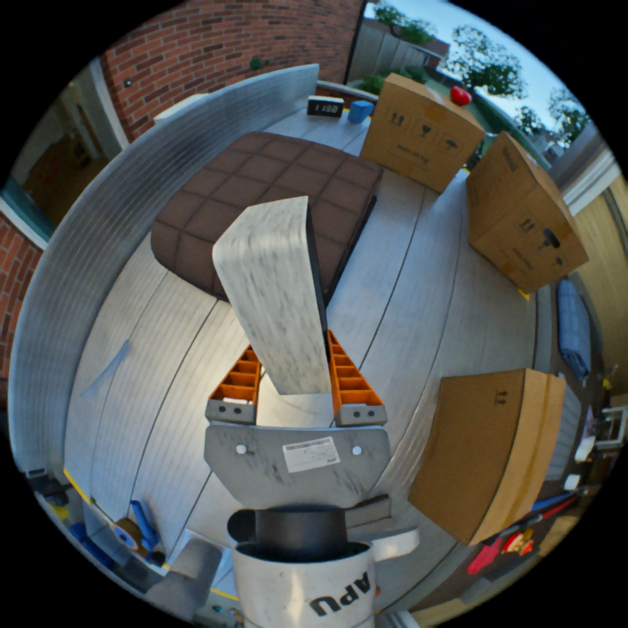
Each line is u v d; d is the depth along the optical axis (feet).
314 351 0.495
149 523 0.749
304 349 0.490
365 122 2.310
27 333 0.439
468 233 1.856
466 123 1.046
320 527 0.215
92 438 0.886
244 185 1.205
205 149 1.498
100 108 2.076
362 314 1.460
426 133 1.364
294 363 0.525
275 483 0.288
